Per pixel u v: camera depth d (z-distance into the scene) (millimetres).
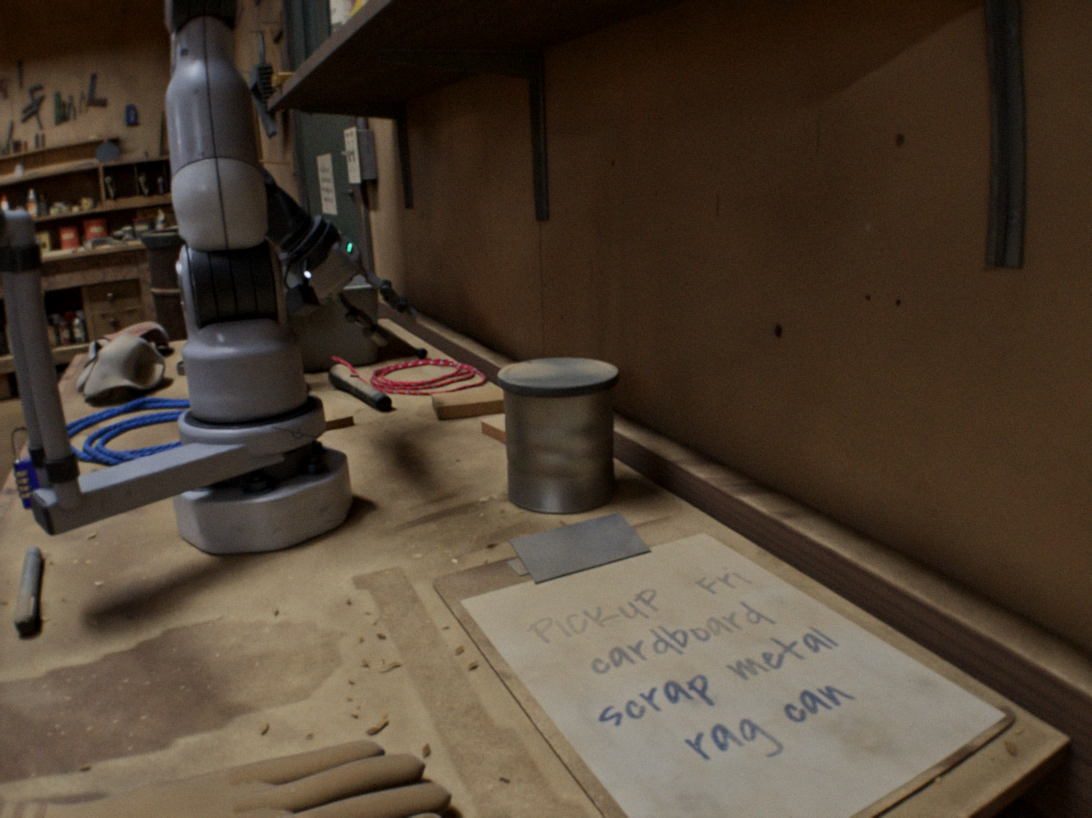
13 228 436
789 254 577
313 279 830
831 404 562
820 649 463
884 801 342
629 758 383
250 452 606
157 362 1158
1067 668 376
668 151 696
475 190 1161
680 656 463
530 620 506
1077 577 395
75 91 4674
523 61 890
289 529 622
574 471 659
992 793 336
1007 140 391
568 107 854
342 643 495
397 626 512
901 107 460
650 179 730
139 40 4760
